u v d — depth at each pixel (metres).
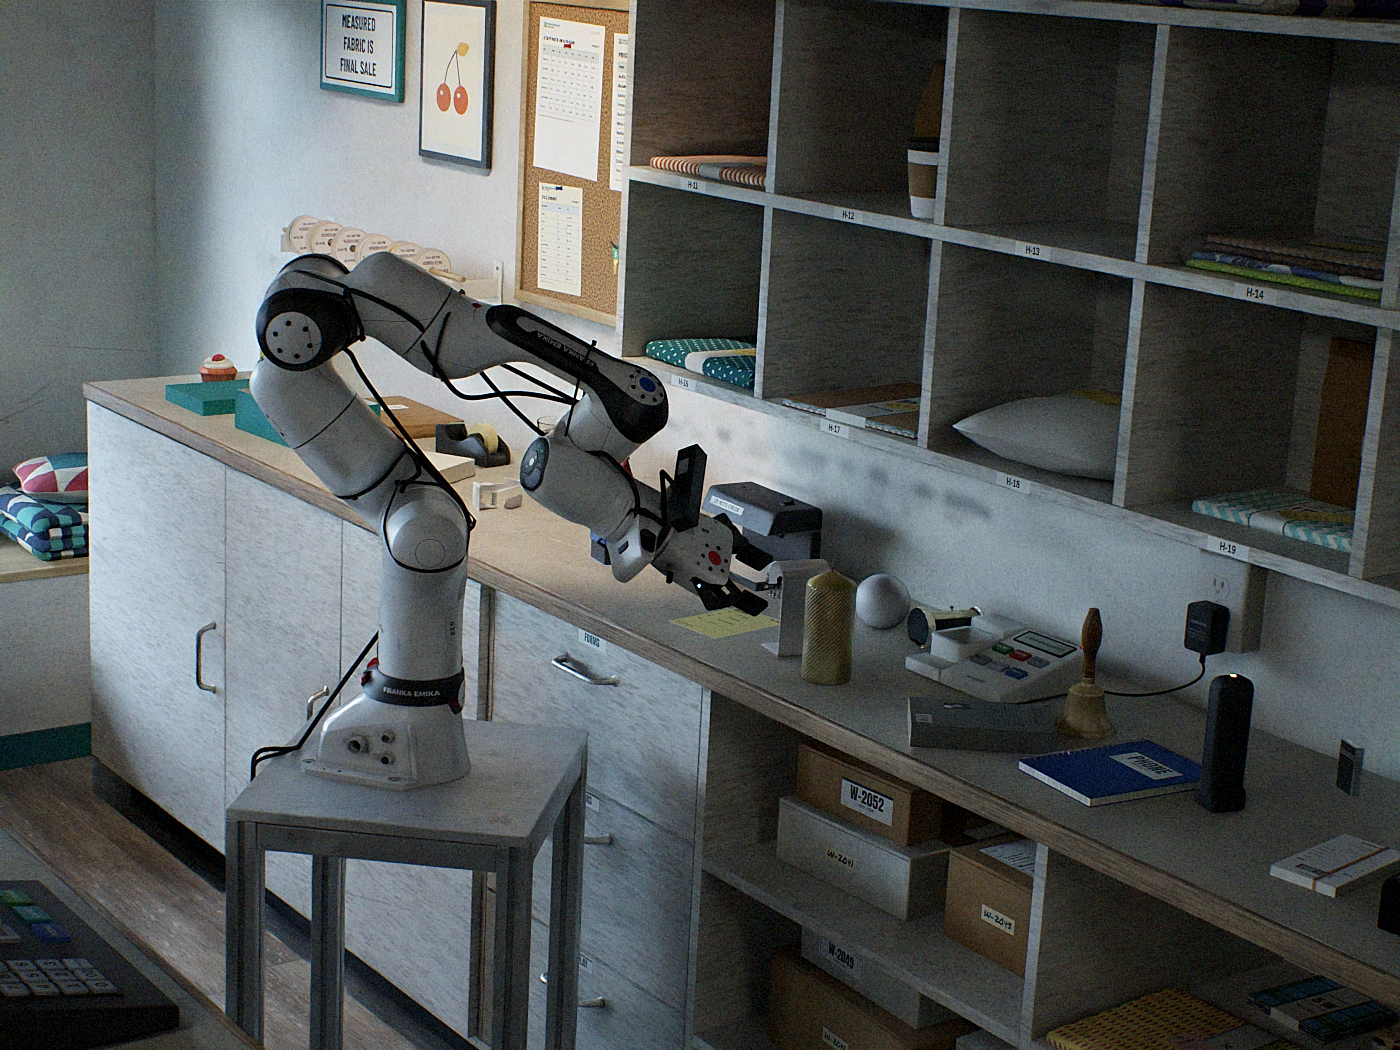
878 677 3.177
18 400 5.541
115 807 5.035
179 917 4.505
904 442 3.093
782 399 3.337
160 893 4.609
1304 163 2.846
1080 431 2.889
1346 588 2.539
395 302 2.931
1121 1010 2.828
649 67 3.511
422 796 3.081
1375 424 2.489
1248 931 2.456
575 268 4.192
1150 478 2.809
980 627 3.250
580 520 2.975
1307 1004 2.880
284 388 2.980
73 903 2.329
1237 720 2.721
